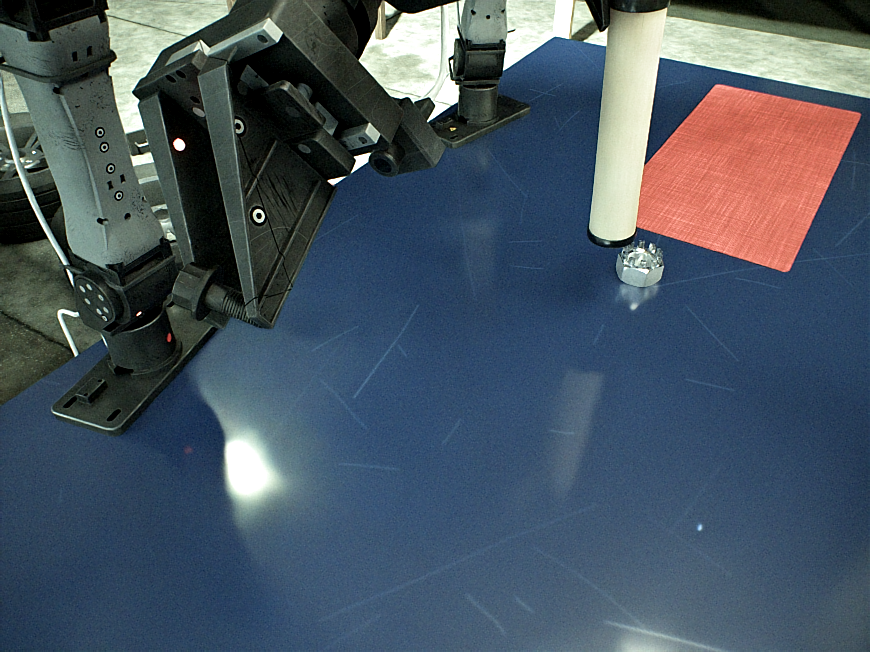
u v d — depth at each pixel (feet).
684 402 2.223
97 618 1.699
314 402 2.224
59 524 1.894
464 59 3.378
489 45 3.303
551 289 2.658
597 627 1.679
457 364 2.353
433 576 1.777
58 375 2.316
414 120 1.183
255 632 1.671
